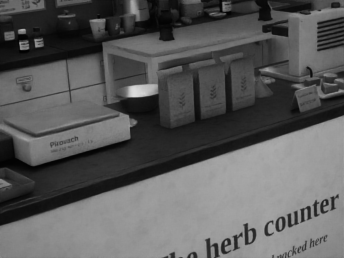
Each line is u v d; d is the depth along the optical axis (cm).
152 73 344.7
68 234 198.0
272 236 244.7
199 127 238.2
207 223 226.7
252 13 438.6
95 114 223.4
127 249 210.6
